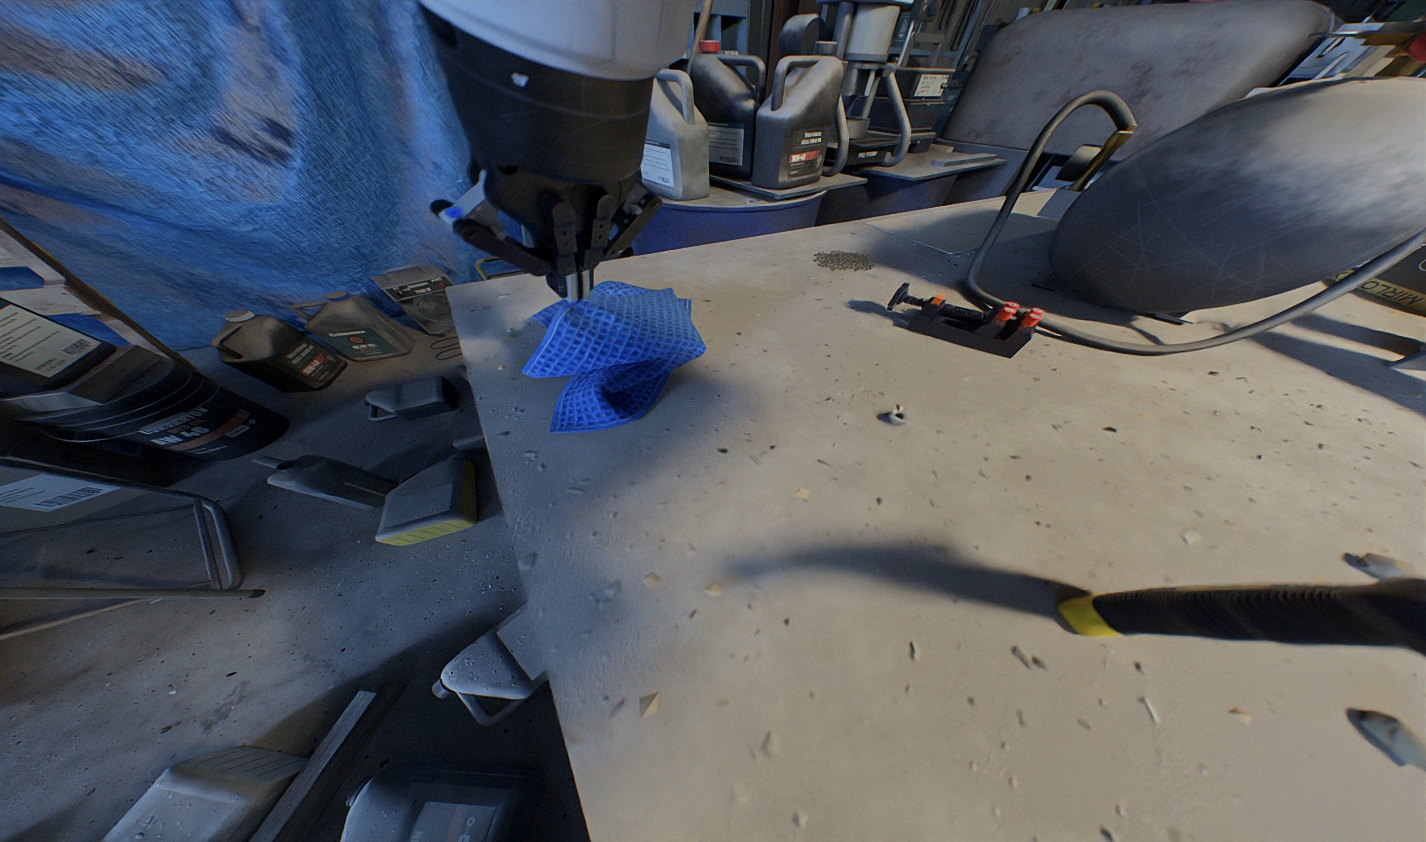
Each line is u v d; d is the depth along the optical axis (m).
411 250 1.666
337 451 1.198
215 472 1.129
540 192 0.166
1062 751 0.143
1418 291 0.427
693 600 0.181
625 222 0.223
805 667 0.162
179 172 1.101
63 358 0.853
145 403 0.944
